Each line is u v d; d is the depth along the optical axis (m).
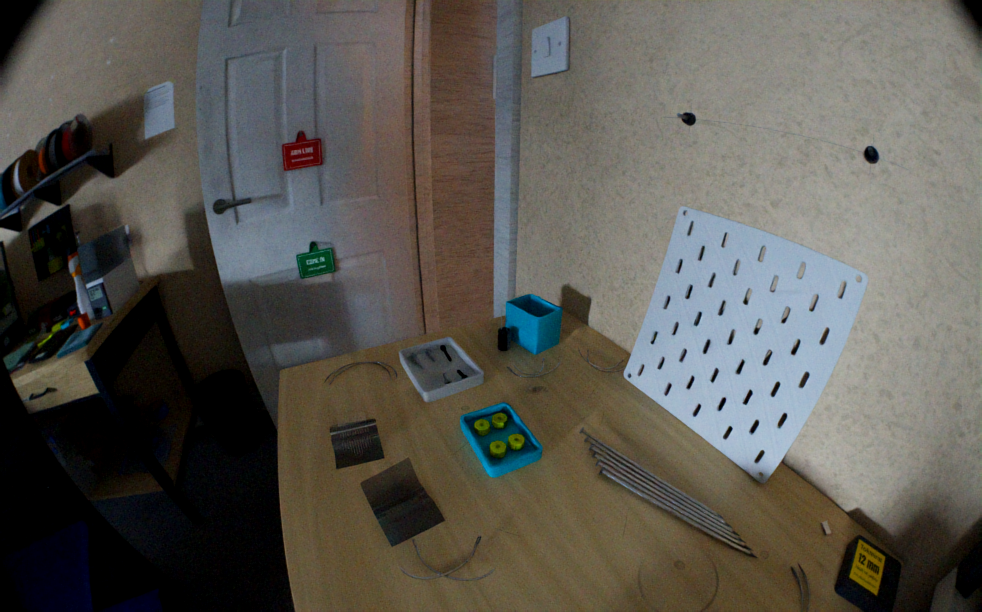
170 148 0.789
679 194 0.310
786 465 0.246
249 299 1.056
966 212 0.062
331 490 0.238
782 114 0.186
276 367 1.216
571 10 0.337
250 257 1.002
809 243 0.202
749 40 0.178
